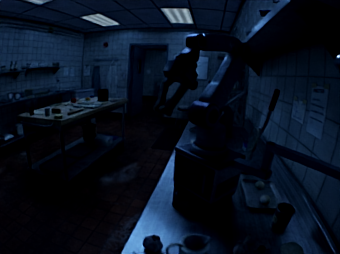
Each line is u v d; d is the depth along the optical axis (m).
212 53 4.807
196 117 0.607
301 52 0.772
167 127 5.057
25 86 3.453
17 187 1.861
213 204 0.645
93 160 2.449
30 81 3.579
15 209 1.494
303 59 0.757
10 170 2.183
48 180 2.169
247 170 0.601
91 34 5.206
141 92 6.446
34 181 2.077
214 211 0.645
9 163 2.363
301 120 0.786
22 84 3.349
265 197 0.730
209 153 0.640
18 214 1.442
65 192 2.001
